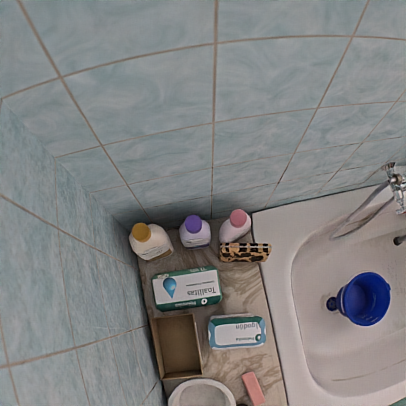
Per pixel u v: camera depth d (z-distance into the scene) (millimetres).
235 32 270
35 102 294
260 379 776
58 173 417
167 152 479
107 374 417
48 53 237
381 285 1110
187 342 805
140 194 618
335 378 943
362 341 1175
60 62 253
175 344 803
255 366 787
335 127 503
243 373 782
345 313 1067
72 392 291
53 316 310
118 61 276
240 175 633
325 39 293
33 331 258
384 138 585
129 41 255
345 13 255
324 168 692
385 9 247
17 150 300
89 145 407
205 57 298
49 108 311
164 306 793
